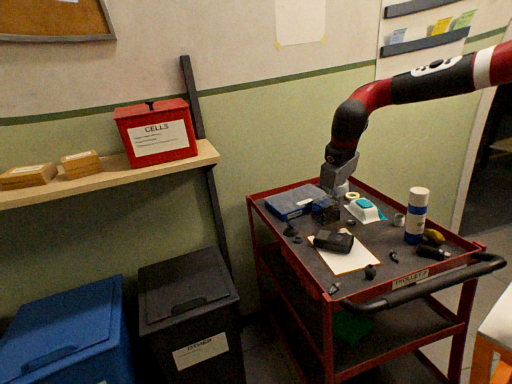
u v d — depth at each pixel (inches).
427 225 43.50
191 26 43.81
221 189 55.27
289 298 50.62
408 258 38.71
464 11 57.06
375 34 53.36
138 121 37.89
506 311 38.34
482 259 35.63
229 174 54.62
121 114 38.40
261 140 54.06
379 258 39.24
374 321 45.21
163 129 39.17
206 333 46.59
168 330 43.78
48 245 49.36
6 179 37.61
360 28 52.06
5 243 47.38
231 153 53.16
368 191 53.97
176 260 54.52
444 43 58.30
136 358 52.20
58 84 41.58
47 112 42.40
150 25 42.23
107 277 54.84
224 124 50.75
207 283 48.47
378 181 66.97
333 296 34.65
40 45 39.70
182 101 42.11
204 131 48.74
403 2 51.80
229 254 61.64
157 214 53.17
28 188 38.18
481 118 68.54
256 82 49.80
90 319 45.10
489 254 35.06
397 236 42.71
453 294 72.77
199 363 48.87
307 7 47.92
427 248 38.27
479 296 71.89
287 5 46.86
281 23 47.55
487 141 120.27
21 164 43.88
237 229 59.88
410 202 38.79
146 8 41.41
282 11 46.95
